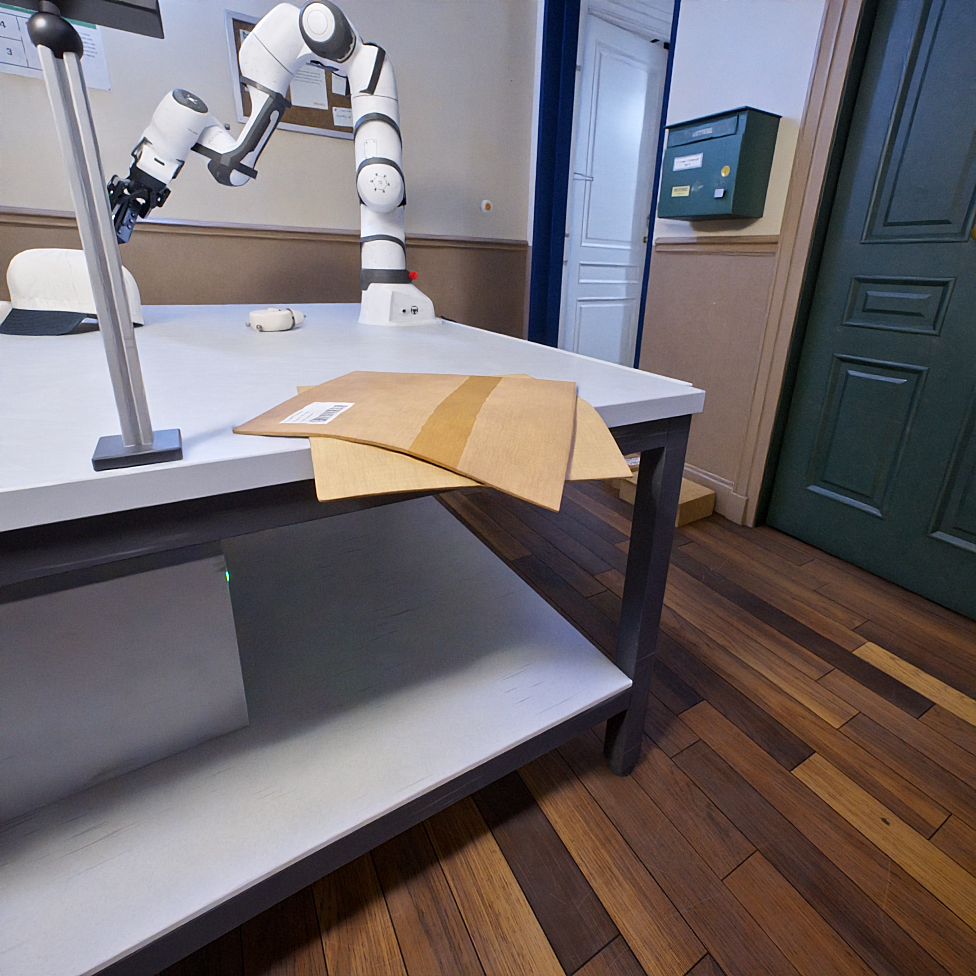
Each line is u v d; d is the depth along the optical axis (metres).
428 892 0.793
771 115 1.656
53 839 0.632
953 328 1.422
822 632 1.400
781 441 1.882
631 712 0.928
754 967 0.728
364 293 1.352
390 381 0.711
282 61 1.198
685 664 1.268
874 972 0.733
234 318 1.385
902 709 1.164
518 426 0.569
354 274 2.547
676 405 0.738
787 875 0.837
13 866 0.605
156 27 0.373
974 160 1.353
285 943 0.731
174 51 1.983
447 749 0.760
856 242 1.594
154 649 0.682
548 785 0.960
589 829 0.888
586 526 1.925
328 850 0.645
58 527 0.405
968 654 1.344
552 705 0.844
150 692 0.695
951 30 1.359
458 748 0.763
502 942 0.740
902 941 0.766
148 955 0.554
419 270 2.708
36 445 0.458
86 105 0.363
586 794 0.946
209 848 0.625
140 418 0.430
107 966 0.533
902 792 0.979
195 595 0.690
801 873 0.840
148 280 2.135
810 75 1.569
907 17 1.428
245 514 0.477
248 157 1.268
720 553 1.773
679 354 2.154
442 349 1.025
